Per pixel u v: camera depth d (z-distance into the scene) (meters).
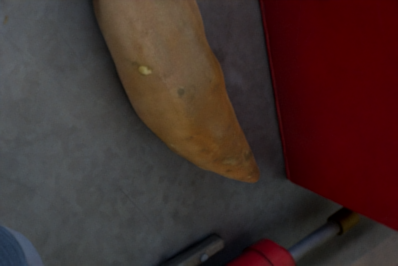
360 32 0.426
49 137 0.425
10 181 0.418
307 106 0.496
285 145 0.536
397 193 0.462
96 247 0.467
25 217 0.430
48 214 0.439
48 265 0.450
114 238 0.474
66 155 0.435
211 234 0.523
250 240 0.551
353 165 0.485
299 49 0.477
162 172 0.482
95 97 0.435
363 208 0.496
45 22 0.402
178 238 0.507
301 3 0.456
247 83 0.504
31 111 0.413
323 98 0.479
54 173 0.433
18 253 0.341
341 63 0.451
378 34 0.416
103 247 0.471
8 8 0.387
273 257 0.520
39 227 0.438
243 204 0.535
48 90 0.416
